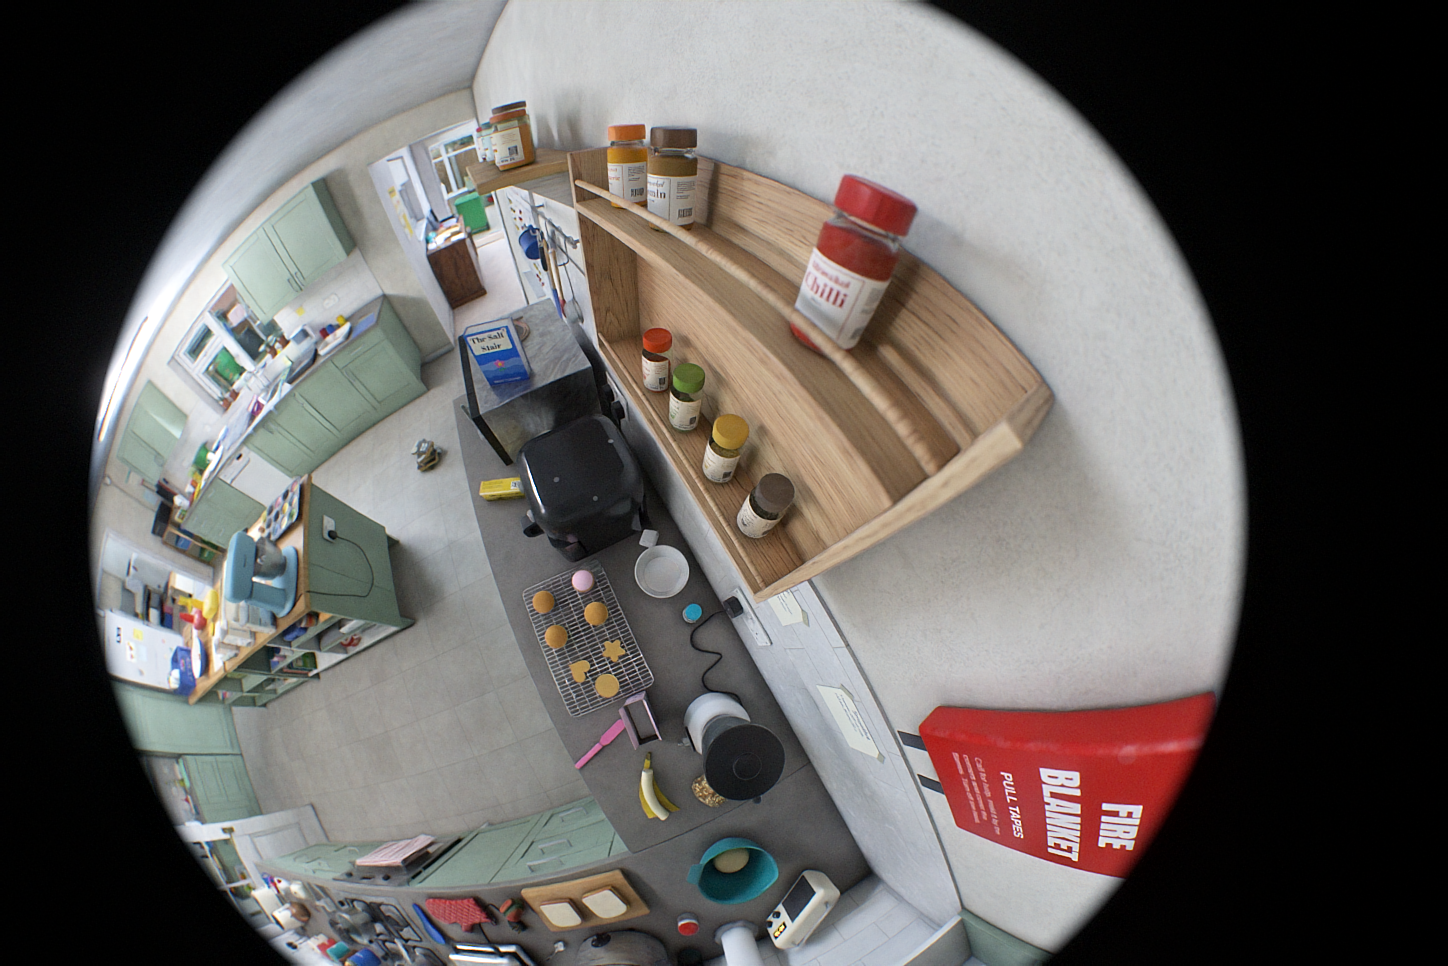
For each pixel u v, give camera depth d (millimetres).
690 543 947
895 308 143
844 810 630
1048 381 84
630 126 169
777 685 752
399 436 2234
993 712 163
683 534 979
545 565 958
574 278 770
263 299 809
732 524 405
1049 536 110
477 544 1910
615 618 890
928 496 112
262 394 1398
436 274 2457
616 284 425
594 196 284
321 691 1418
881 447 145
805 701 606
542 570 952
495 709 1549
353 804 1117
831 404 154
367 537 1531
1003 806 117
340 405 1850
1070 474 88
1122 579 62
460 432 1141
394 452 2173
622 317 488
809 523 346
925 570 223
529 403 886
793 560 389
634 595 933
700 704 748
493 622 1737
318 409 1709
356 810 1101
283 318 1167
